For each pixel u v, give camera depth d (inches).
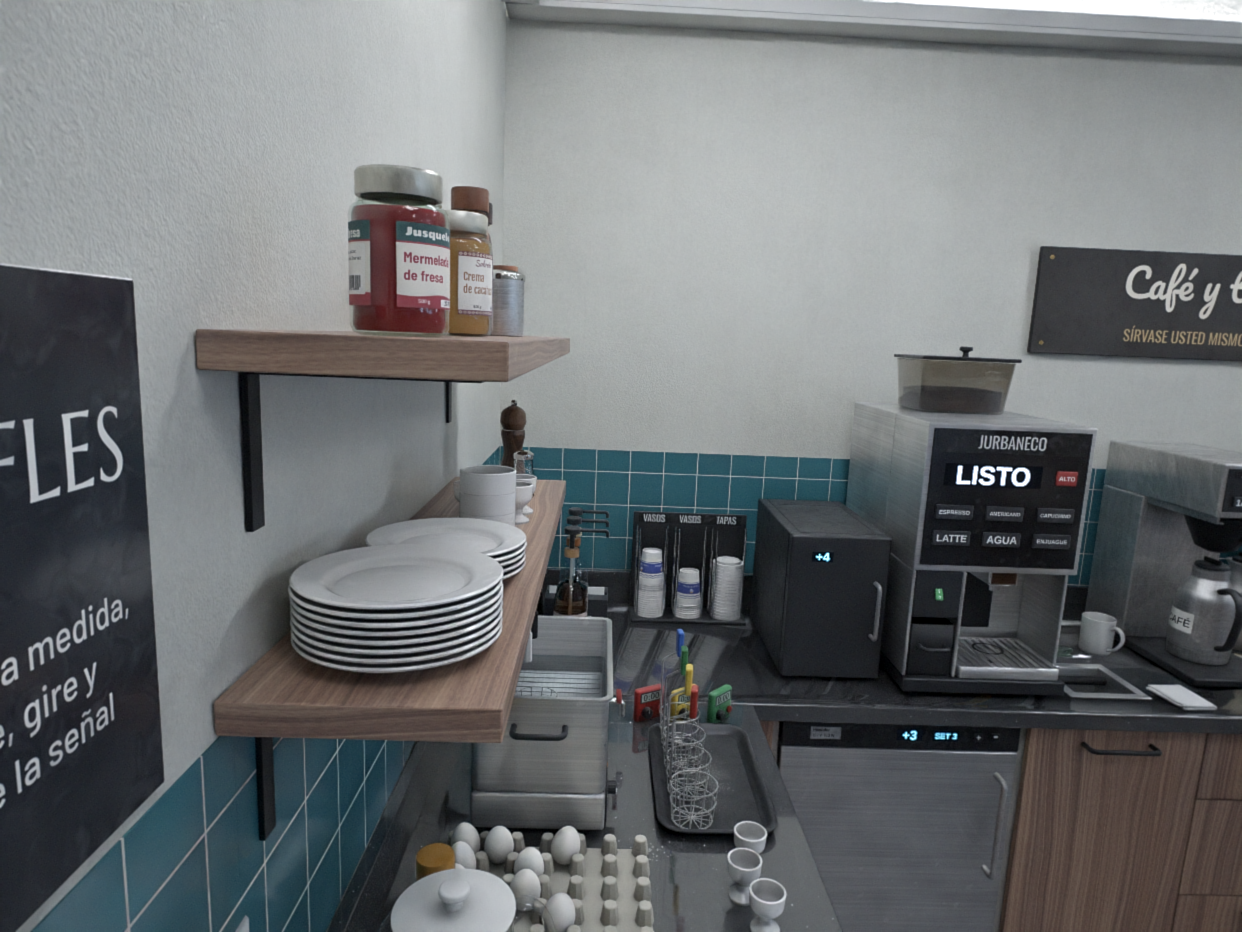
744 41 83.68
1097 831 73.34
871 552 71.75
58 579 16.77
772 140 85.45
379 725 24.55
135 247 19.58
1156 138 86.31
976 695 72.33
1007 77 84.89
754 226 86.95
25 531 15.75
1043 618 74.99
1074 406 91.19
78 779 17.67
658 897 44.49
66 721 17.20
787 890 45.50
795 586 72.14
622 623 86.67
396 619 25.85
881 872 73.57
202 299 22.91
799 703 69.21
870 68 84.42
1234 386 91.22
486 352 22.67
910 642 71.41
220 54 23.42
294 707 24.38
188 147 21.85
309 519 32.01
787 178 86.16
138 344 19.85
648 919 41.99
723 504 92.16
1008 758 71.86
